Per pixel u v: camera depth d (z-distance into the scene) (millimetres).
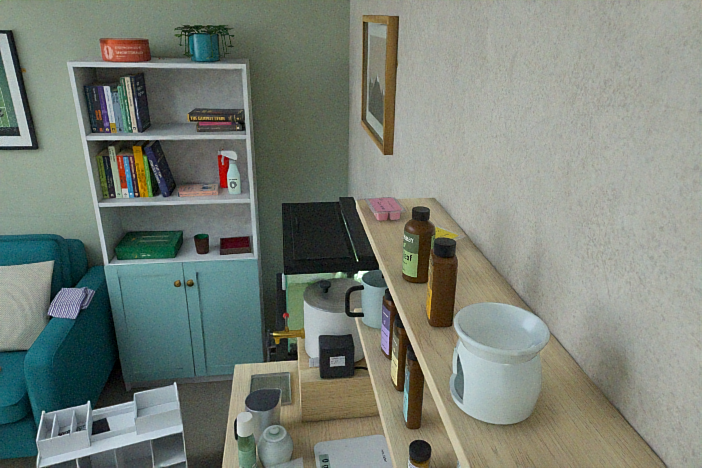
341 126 2741
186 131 2431
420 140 1341
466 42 991
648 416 531
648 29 510
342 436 1437
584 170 621
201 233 2821
